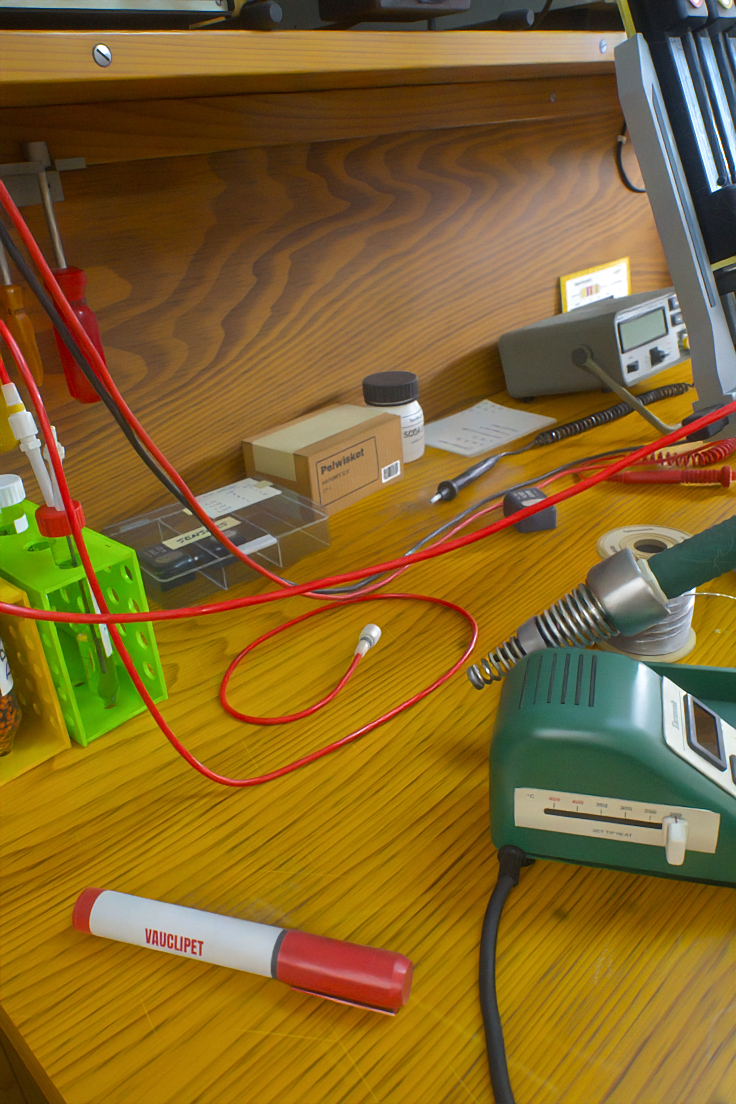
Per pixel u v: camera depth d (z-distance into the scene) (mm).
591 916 332
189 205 635
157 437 669
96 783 425
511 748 323
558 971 312
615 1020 293
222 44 420
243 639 536
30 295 572
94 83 394
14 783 431
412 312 831
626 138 1003
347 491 702
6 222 549
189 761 401
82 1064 295
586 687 332
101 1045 301
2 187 295
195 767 402
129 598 466
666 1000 298
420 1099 275
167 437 676
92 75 381
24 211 555
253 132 637
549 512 633
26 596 411
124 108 565
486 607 546
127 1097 284
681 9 363
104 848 385
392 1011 300
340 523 681
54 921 351
